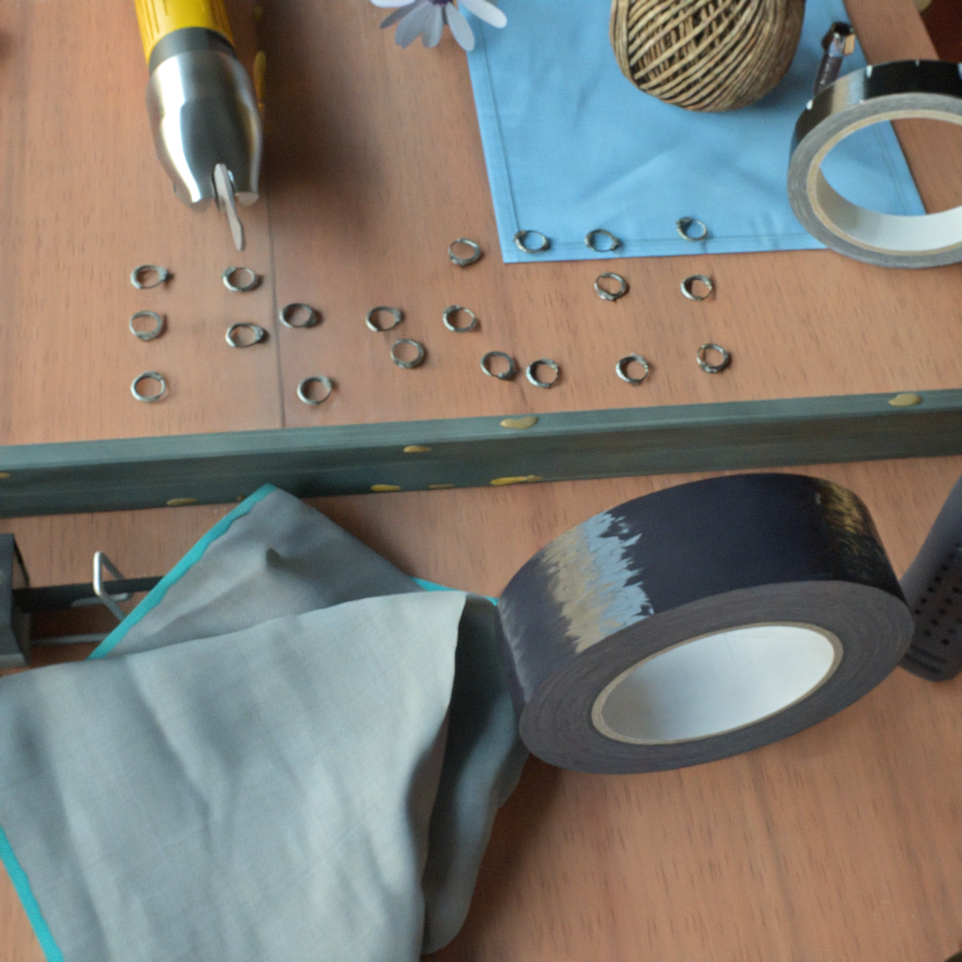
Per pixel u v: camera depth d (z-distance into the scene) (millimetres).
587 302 659
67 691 522
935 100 597
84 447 557
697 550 440
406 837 479
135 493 576
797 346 653
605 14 765
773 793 537
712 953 504
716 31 676
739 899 515
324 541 558
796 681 510
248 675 524
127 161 686
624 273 670
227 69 649
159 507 583
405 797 484
